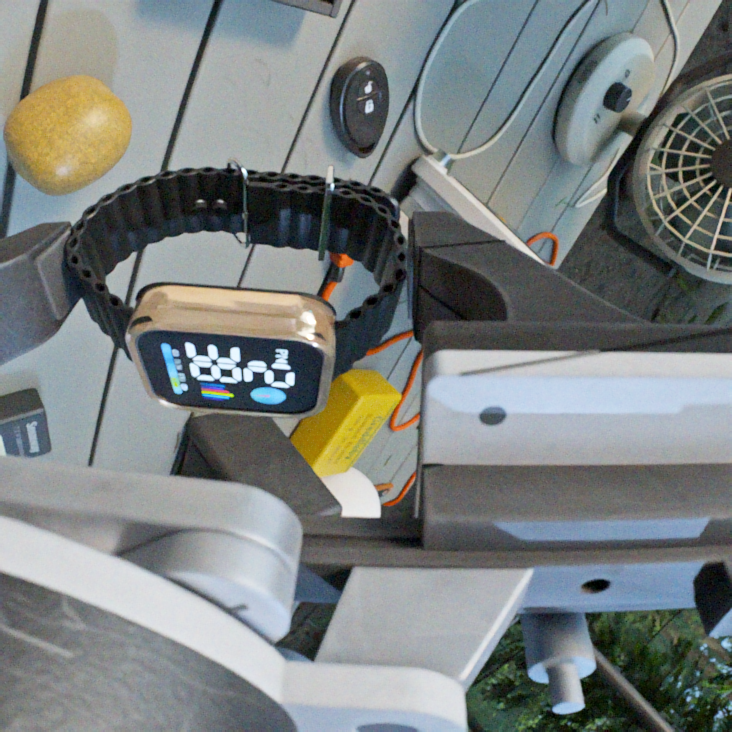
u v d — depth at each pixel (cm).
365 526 6.4
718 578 5.8
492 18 33.1
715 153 37.7
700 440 6.0
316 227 15.3
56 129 18.5
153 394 13.3
